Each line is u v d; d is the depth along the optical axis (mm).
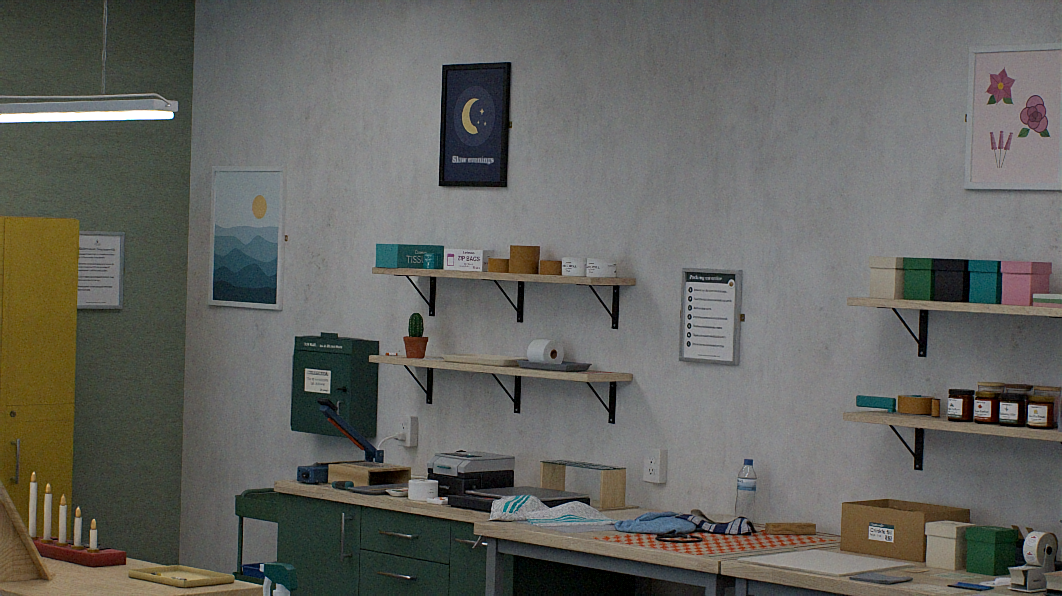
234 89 9613
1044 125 6885
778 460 7595
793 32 7562
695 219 7851
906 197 7246
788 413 7568
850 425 7392
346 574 8203
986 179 7026
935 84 7172
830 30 7457
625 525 7307
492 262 8318
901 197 7259
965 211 7092
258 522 9486
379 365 8972
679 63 7906
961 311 6785
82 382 9495
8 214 9228
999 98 6996
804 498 7520
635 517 7659
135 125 9622
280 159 9401
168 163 9742
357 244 9066
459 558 7798
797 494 7540
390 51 8937
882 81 7312
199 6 9783
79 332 9476
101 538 9588
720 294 7758
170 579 6182
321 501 8301
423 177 8802
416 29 8834
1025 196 6943
